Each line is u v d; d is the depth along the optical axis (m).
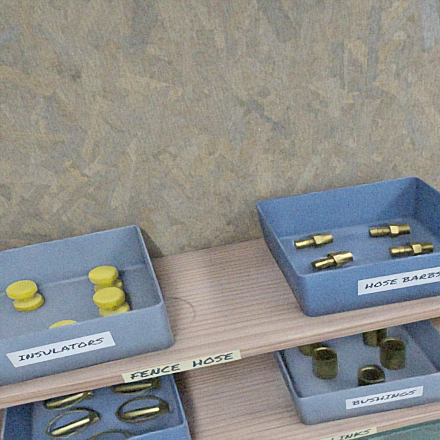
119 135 0.605
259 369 0.769
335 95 0.625
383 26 0.588
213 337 0.550
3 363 0.502
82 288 0.660
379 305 0.558
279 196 0.693
